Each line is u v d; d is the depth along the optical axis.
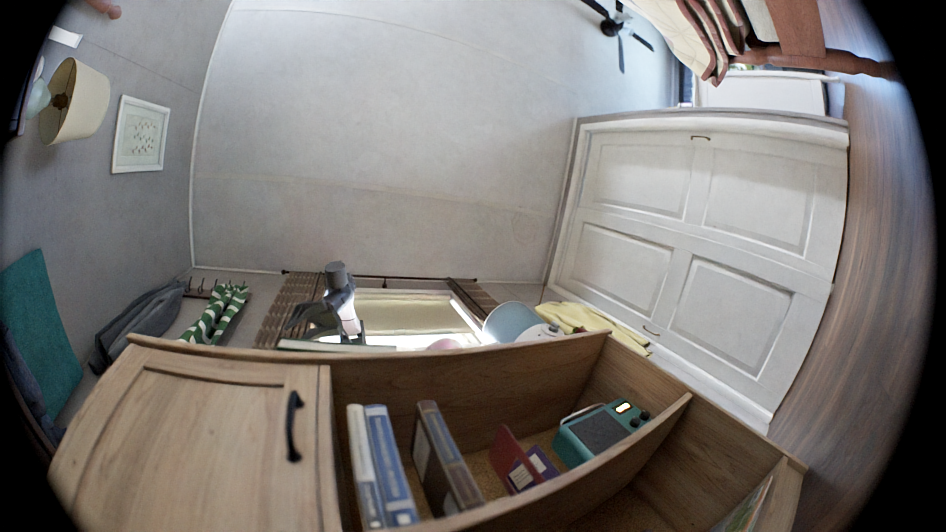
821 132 0.462
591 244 2.064
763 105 0.809
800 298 0.663
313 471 0.228
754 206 0.946
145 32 0.346
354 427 0.353
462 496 0.277
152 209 0.834
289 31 1.186
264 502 0.168
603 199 2.004
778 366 0.717
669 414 0.405
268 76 1.244
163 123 0.762
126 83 0.388
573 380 0.742
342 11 1.269
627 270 1.740
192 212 1.271
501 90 1.885
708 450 0.379
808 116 0.515
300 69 1.318
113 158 0.453
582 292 2.117
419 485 0.537
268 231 1.549
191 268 1.305
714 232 1.187
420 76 1.638
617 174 1.870
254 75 1.199
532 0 1.705
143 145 0.652
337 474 0.301
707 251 1.203
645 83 2.459
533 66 1.914
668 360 1.341
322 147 1.547
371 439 0.345
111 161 0.450
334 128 1.540
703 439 0.401
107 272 0.504
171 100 0.770
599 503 0.478
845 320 0.264
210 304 0.932
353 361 0.448
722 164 1.111
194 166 1.197
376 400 0.491
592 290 2.025
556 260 2.391
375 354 0.472
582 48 2.024
